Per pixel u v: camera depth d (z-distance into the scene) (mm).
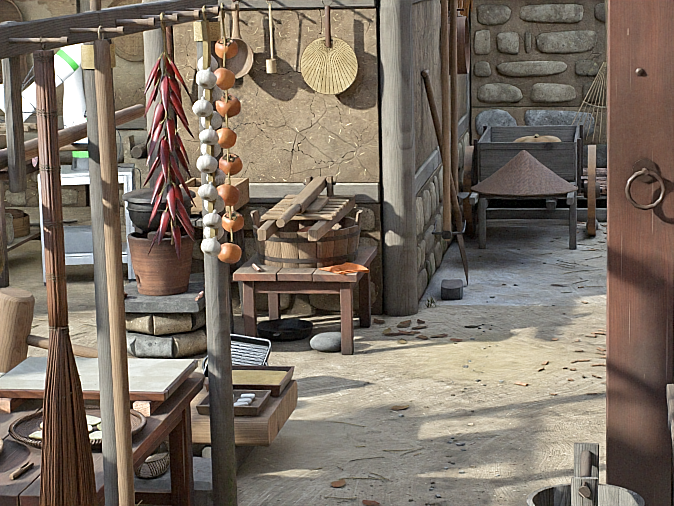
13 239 8616
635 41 4115
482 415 5846
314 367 6569
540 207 10248
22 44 3075
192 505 4778
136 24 3656
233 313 7563
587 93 10102
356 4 7226
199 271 7553
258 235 6551
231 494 4773
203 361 6249
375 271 7427
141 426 4186
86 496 3162
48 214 3040
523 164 8493
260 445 5187
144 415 4392
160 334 6723
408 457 5388
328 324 7309
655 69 4125
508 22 10222
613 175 4177
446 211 7741
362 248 7198
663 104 4139
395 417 5848
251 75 7369
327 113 7347
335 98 7329
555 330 7093
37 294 8097
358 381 6342
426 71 7853
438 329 7164
